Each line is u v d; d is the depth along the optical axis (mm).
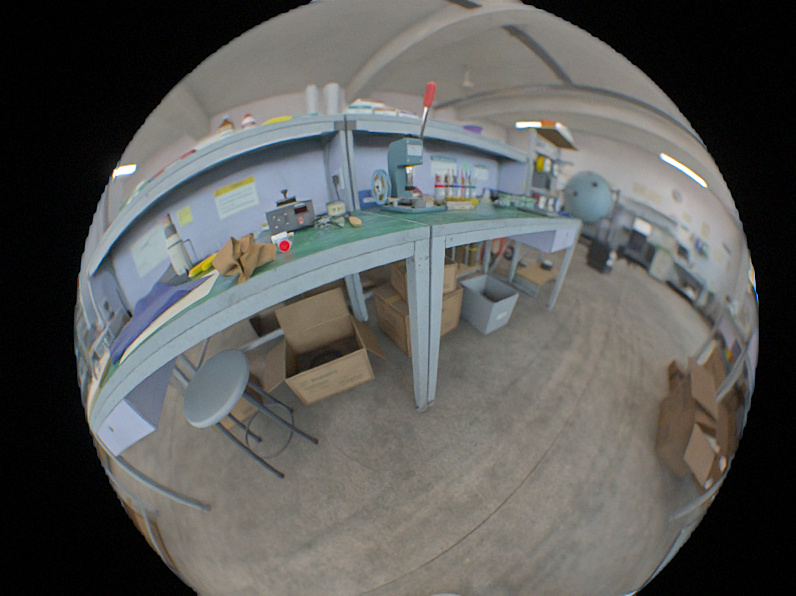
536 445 696
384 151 774
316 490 582
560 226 755
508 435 752
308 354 1083
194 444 582
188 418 292
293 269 269
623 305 1530
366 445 749
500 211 620
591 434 671
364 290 1733
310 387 828
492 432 772
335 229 409
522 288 1658
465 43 707
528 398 882
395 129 546
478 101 2609
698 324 1197
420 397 787
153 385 203
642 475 404
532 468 623
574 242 1024
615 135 1664
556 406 824
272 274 251
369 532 477
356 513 530
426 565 381
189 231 437
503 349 1146
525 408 842
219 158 274
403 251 375
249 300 246
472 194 855
